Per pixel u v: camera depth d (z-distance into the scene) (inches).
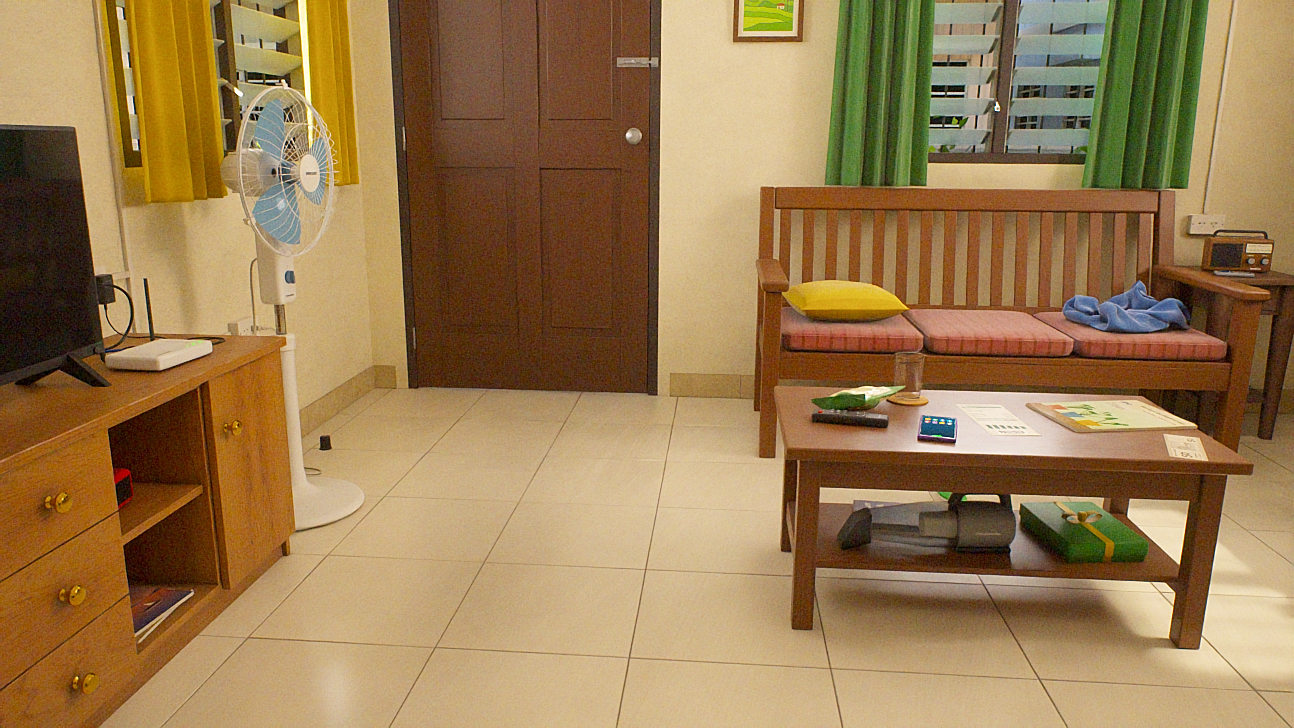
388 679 70.57
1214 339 114.30
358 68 143.06
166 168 89.51
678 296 146.86
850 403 80.65
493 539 95.68
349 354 144.21
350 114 130.67
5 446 55.27
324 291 134.52
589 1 138.09
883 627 78.66
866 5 130.07
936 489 74.63
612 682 70.36
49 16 78.50
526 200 145.47
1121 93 130.80
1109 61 131.79
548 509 103.64
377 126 144.85
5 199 62.20
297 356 126.44
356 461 118.86
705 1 136.46
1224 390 114.19
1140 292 122.44
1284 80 132.11
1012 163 137.90
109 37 86.22
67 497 57.23
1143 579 76.36
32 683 56.37
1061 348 114.78
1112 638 77.12
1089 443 74.81
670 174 142.63
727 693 69.06
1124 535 79.77
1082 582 86.99
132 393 67.10
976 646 75.76
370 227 148.65
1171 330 118.37
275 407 86.51
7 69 74.06
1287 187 135.34
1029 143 141.21
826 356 117.49
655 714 66.44
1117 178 132.49
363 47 142.27
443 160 145.17
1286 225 136.54
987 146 140.03
